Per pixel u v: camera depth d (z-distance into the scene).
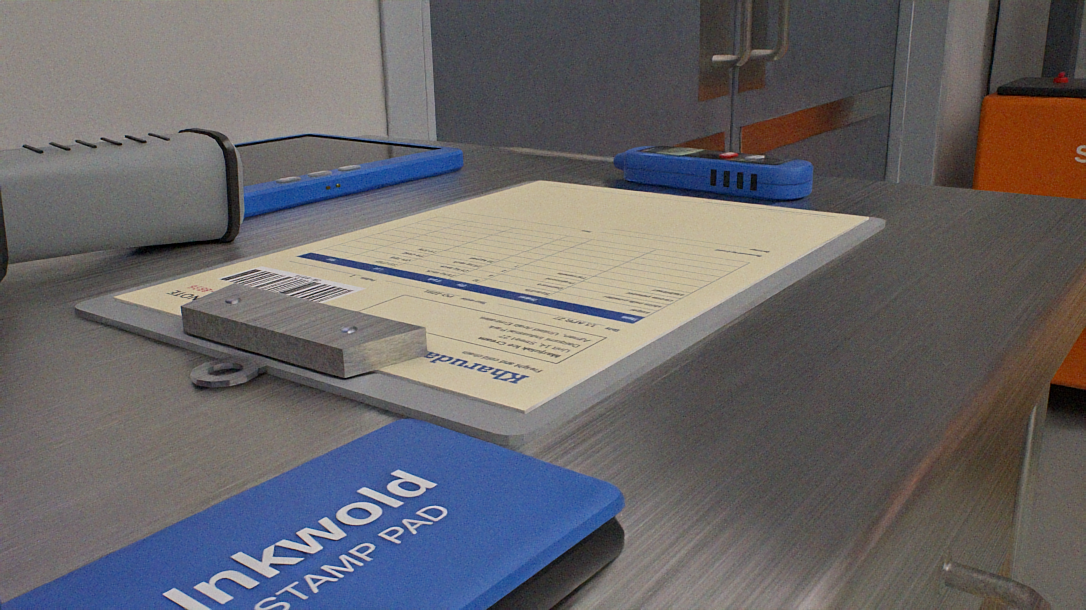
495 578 0.186
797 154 2.010
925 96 2.393
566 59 1.315
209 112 0.768
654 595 0.208
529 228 0.510
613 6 1.385
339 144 0.746
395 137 0.870
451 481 0.223
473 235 0.498
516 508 0.210
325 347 0.319
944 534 0.284
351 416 0.299
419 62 0.936
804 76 1.975
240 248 0.500
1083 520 2.008
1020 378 0.346
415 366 0.326
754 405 0.300
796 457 0.267
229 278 0.432
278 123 0.822
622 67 1.429
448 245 0.480
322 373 0.325
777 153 1.928
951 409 0.294
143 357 0.352
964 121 2.621
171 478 0.263
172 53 0.734
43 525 0.241
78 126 0.686
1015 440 0.525
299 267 0.447
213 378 0.323
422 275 0.430
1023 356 0.345
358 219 0.558
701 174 0.607
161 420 0.299
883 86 2.373
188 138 0.493
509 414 0.290
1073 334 0.439
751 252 0.455
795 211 0.534
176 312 0.387
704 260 0.443
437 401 0.301
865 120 2.308
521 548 0.195
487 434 0.280
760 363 0.333
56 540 0.234
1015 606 0.402
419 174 0.669
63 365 0.346
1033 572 1.837
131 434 0.290
